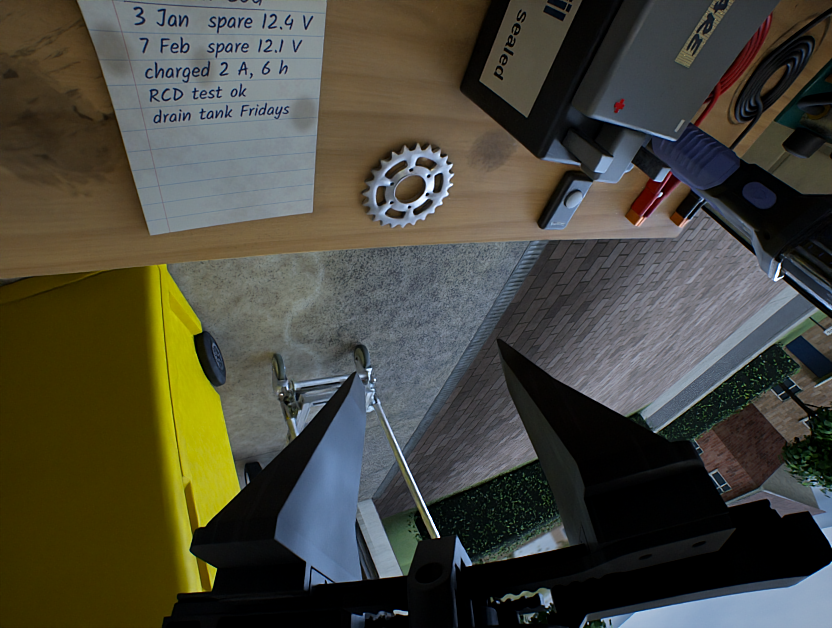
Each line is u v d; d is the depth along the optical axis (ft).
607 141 0.662
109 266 0.795
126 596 1.916
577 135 0.634
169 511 2.188
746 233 0.808
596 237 1.545
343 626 0.314
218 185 0.760
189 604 0.358
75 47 0.516
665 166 0.697
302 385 5.370
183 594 0.367
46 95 0.541
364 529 12.903
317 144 0.809
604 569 0.271
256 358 5.499
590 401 0.351
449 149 0.956
